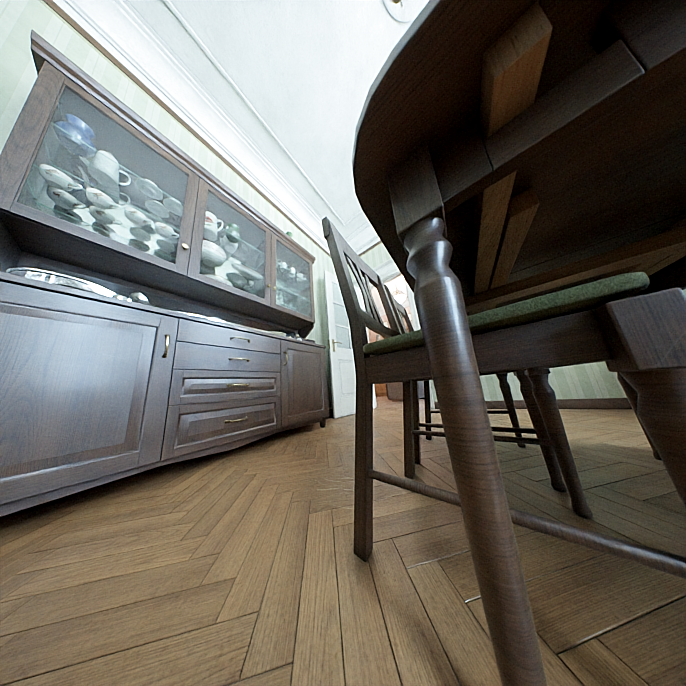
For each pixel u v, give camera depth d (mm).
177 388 841
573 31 173
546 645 220
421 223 234
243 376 1102
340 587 305
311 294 2009
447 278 209
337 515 479
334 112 1728
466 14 161
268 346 1289
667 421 159
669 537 340
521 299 794
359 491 370
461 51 178
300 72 1496
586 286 196
